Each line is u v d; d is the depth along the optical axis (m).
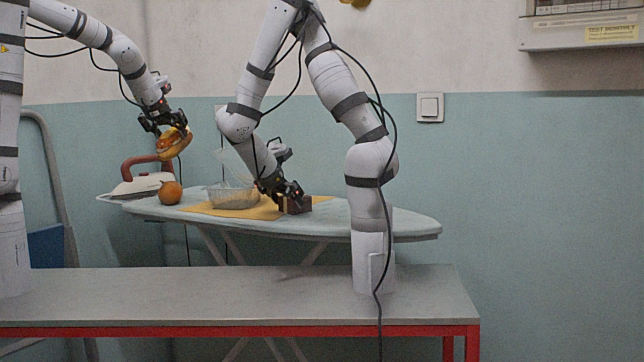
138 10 2.243
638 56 1.389
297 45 1.908
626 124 1.425
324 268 1.483
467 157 1.657
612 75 1.426
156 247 2.396
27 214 1.926
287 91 1.959
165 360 2.479
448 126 1.672
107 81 2.149
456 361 1.781
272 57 1.371
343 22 1.802
